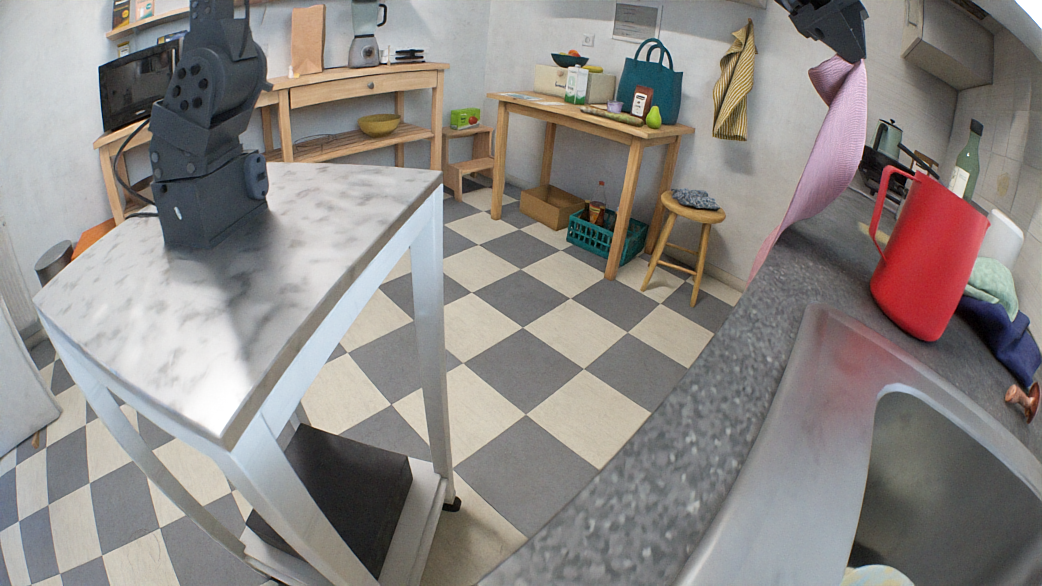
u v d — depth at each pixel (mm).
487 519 942
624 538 107
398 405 1231
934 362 181
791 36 1284
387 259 367
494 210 2363
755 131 1624
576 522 112
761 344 192
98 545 481
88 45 735
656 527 110
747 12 1377
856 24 190
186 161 258
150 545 595
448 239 2159
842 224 400
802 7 203
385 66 1737
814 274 270
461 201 2587
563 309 1734
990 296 200
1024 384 136
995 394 143
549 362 1463
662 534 108
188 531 691
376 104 2226
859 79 209
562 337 1583
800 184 271
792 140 1504
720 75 1629
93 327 188
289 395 226
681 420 149
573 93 1865
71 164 937
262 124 1727
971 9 318
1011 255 281
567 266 2031
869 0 903
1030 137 234
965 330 222
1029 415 101
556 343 1551
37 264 796
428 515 734
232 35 233
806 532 99
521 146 2732
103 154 861
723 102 1521
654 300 1849
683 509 116
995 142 447
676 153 1893
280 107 1416
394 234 370
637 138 1571
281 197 397
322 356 267
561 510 116
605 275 1962
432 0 2088
